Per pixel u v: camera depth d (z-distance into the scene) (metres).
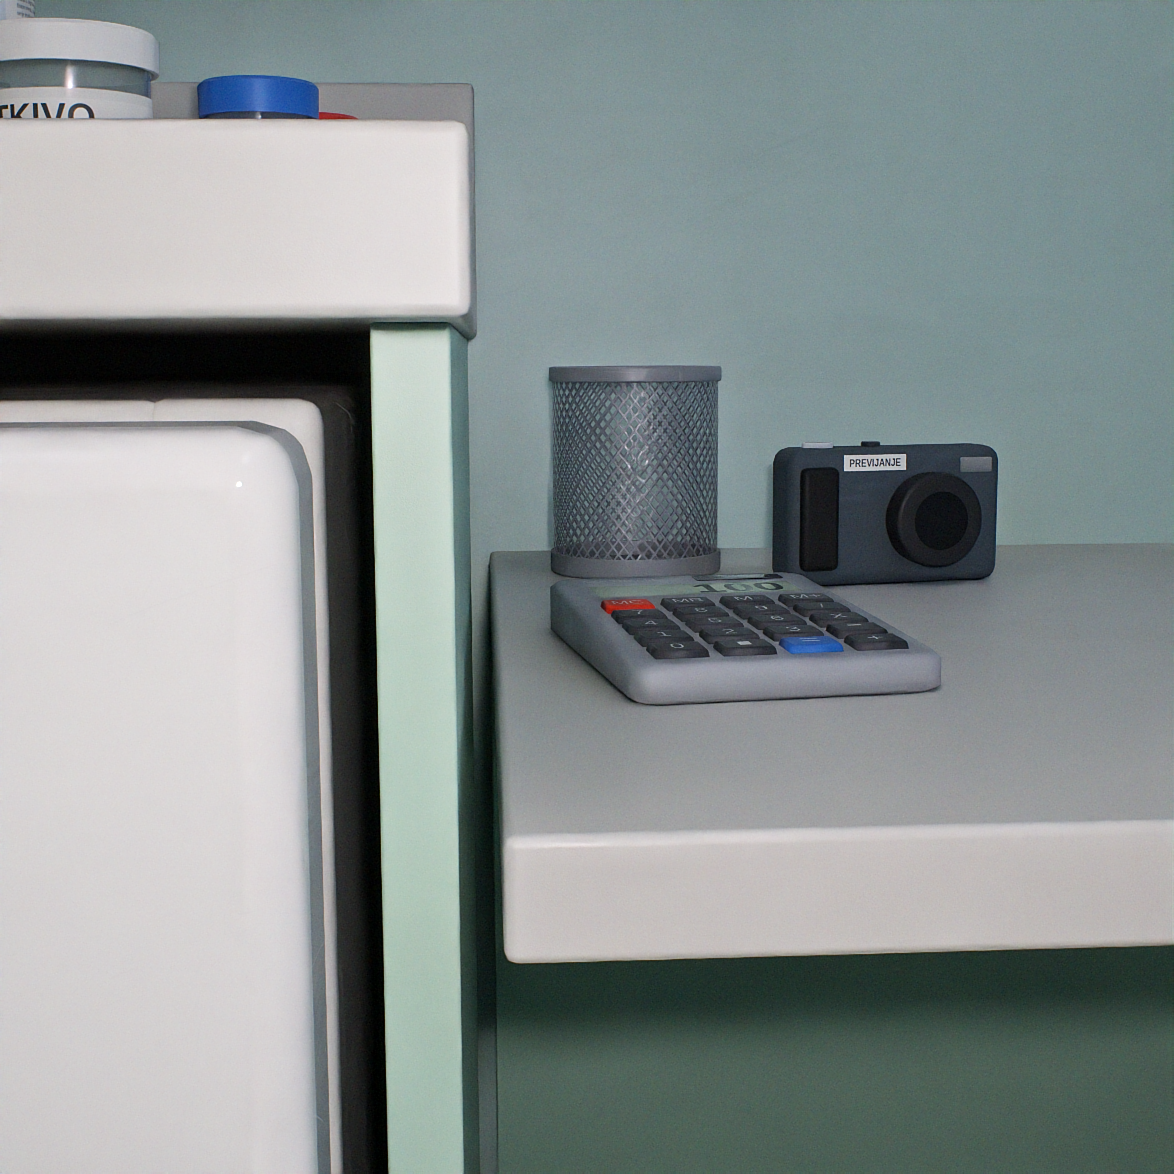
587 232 0.888
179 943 0.337
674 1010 0.926
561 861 0.373
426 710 0.389
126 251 0.325
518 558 0.870
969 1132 0.947
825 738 0.464
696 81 0.881
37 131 0.321
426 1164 0.404
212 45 0.863
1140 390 0.918
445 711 0.389
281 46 0.865
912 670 0.520
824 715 0.493
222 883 0.336
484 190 0.882
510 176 0.882
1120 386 0.917
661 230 0.890
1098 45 0.892
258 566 0.330
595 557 0.786
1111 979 0.940
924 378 0.910
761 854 0.376
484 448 0.900
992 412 0.915
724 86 0.883
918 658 0.522
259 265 0.327
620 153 0.884
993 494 0.774
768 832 0.377
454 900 0.395
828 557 0.749
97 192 0.324
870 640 0.530
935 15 0.885
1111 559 0.854
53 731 0.330
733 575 0.649
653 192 0.887
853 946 0.380
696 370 0.778
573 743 0.460
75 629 0.327
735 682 0.509
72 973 0.337
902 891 0.379
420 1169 0.404
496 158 0.880
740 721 0.486
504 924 0.377
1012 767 0.431
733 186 0.890
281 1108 0.345
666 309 0.896
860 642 0.528
